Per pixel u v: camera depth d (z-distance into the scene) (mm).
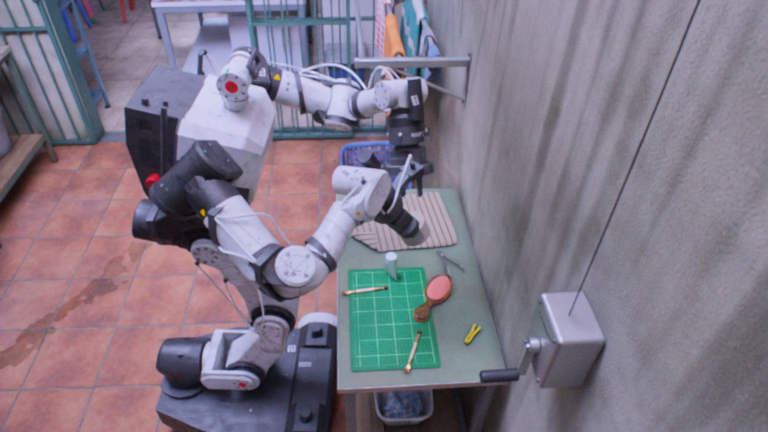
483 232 1624
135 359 2182
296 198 2998
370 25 3547
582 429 951
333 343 2053
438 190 1943
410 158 1199
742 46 537
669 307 680
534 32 1135
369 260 1668
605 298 855
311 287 1007
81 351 2202
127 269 2559
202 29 4206
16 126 3256
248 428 1801
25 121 3238
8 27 2811
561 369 895
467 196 1826
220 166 1007
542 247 1131
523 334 1271
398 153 1277
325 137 3436
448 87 2098
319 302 2439
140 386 2091
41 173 3119
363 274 1619
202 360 1825
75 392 2059
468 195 1810
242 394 1897
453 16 1958
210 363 1802
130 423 1972
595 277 888
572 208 973
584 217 924
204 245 1365
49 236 2717
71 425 1956
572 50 949
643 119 728
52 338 2245
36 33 2878
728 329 571
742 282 548
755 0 516
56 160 3192
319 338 2039
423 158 1277
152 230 1357
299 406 1823
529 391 1237
